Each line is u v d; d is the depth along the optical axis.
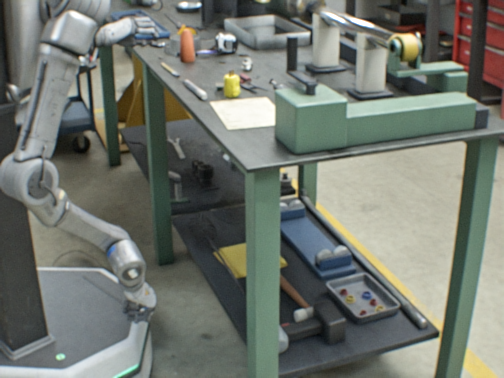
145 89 2.467
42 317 1.827
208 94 1.916
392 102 1.619
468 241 1.812
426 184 3.378
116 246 1.714
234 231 2.561
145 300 1.811
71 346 1.849
